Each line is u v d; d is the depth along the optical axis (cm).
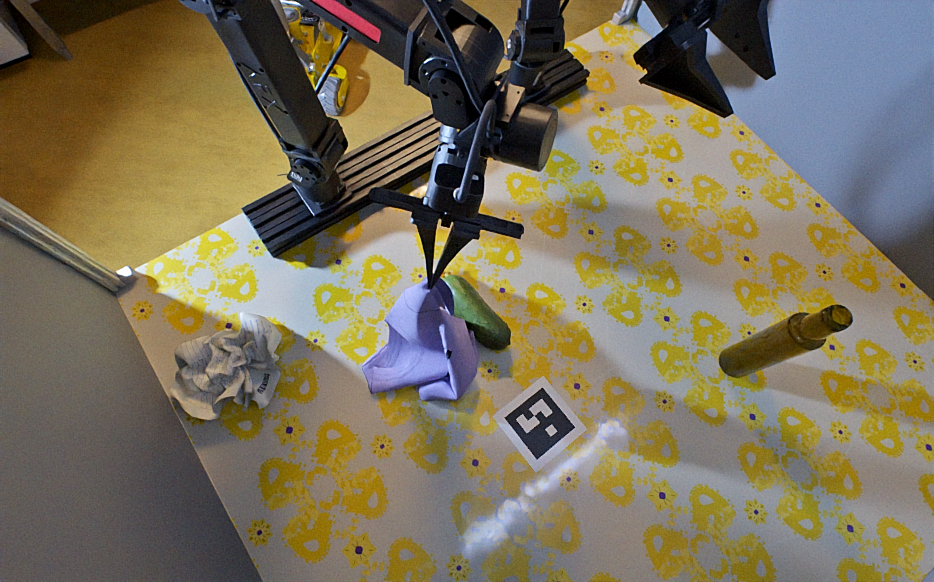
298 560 63.5
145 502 49.2
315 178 67.8
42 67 183.2
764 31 45.3
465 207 44.4
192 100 181.7
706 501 68.8
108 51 187.5
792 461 71.4
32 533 34.4
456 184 44.1
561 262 80.6
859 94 74.3
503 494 67.7
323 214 77.9
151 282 75.6
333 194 76.7
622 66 96.4
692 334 77.4
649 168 88.2
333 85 171.5
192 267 76.8
